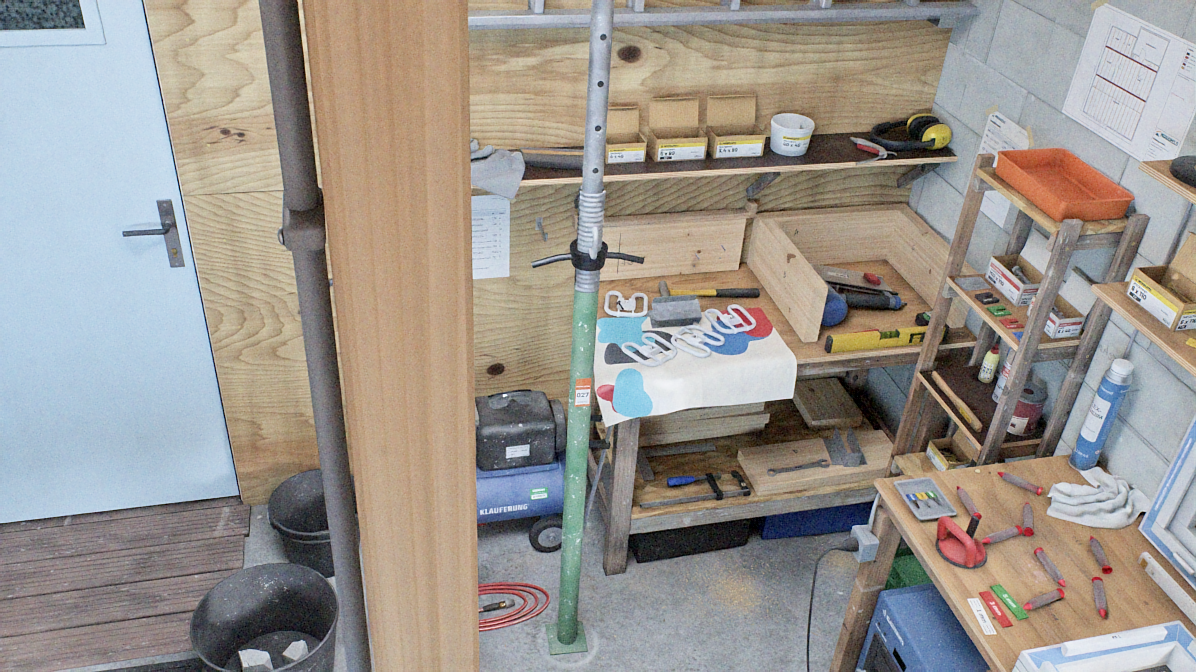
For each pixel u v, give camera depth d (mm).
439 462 366
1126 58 2498
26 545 3385
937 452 3254
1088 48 2621
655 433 3562
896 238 3488
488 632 3207
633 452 3133
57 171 2822
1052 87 2767
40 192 2844
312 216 328
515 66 2922
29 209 2864
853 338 3056
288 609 3128
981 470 2656
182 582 3292
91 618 3156
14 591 3222
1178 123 2362
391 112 288
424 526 382
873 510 2628
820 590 3425
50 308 3046
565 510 2865
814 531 3621
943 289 2950
